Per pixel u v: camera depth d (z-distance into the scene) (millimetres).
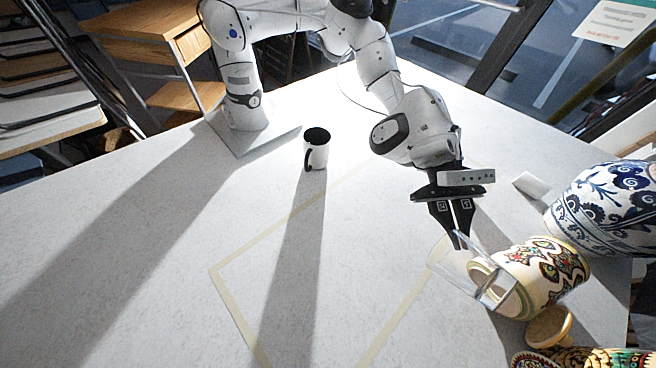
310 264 496
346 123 839
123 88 2415
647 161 458
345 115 872
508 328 439
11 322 396
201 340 398
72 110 974
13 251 474
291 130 776
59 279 445
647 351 282
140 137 1238
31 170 1119
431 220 589
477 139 826
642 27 913
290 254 508
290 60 2041
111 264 470
